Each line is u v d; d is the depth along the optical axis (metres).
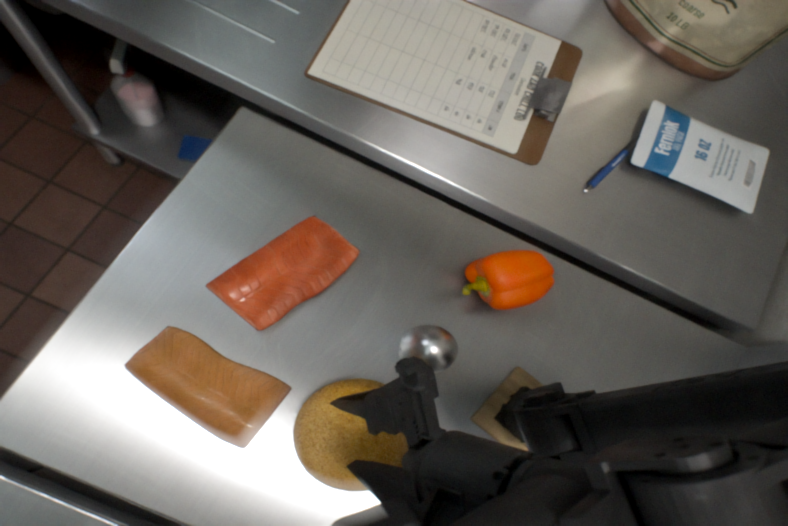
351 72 0.709
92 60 1.587
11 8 0.876
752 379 0.422
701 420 0.440
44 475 0.577
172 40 0.679
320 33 0.721
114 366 0.573
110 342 0.578
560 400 0.515
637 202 0.748
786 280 0.754
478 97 0.737
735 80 0.838
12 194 1.452
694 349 0.708
